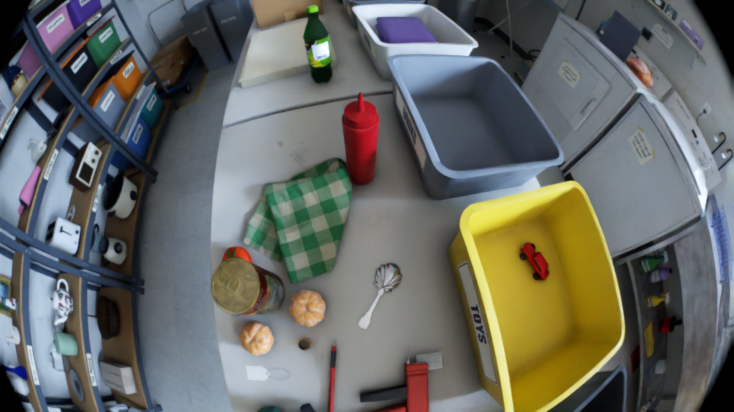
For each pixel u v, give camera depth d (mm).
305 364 341
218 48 1698
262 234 431
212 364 914
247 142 527
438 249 420
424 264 410
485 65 488
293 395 316
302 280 398
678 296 557
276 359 342
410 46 498
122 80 939
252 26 839
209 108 1644
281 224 427
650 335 617
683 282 390
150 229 1213
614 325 233
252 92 607
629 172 751
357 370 338
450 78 522
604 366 782
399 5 620
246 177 486
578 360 245
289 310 349
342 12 847
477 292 299
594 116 921
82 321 489
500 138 523
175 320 993
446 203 457
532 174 405
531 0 1318
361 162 398
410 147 498
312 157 503
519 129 456
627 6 468
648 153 588
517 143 473
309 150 511
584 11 931
